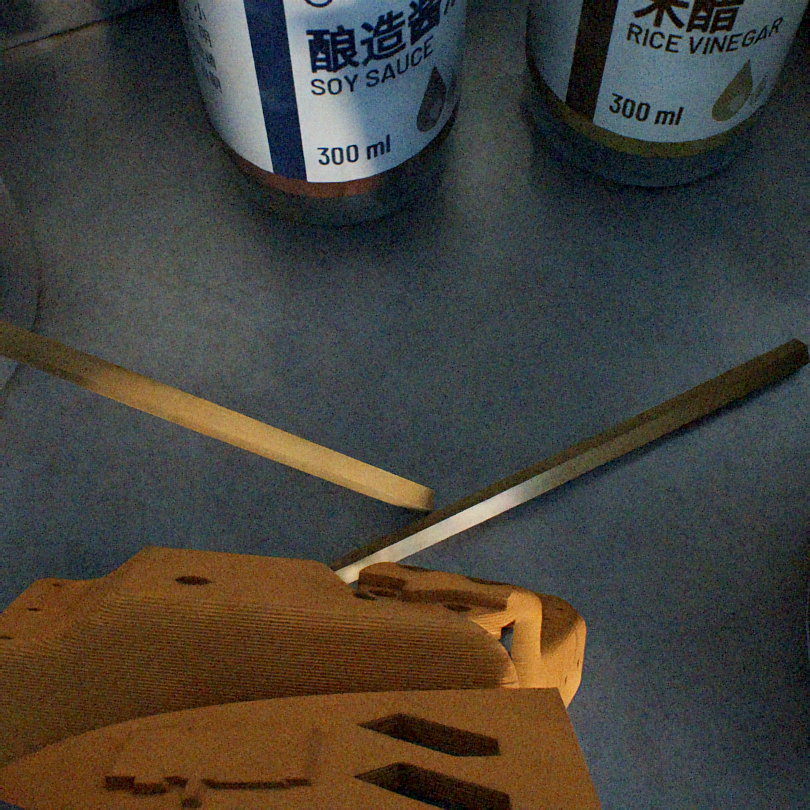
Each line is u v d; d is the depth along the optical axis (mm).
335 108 272
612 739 277
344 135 282
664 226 320
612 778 274
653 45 270
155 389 243
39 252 320
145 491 298
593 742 277
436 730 138
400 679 153
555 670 201
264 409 305
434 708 142
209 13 254
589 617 287
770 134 329
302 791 120
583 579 290
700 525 293
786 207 321
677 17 260
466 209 322
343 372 308
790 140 328
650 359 308
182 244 320
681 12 258
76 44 342
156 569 163
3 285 288
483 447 301
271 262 318
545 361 308
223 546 294
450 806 123
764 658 283
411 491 288
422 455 300
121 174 327
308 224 321
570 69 293
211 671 153
